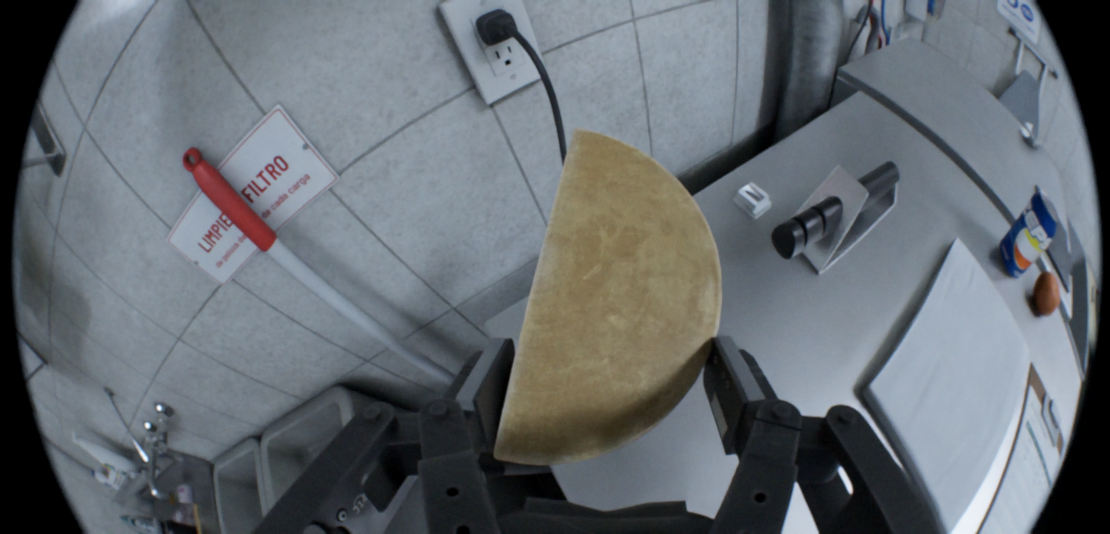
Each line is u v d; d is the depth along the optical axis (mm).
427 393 701
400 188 353
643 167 134
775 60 460
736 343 244
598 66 355
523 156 403
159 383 279
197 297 271
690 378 101
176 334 271
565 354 104
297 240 321
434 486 50
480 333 626
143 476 216
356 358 509
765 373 223
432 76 283
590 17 305
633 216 124
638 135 462
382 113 284
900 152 281
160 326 245
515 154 397
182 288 249
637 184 131
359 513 54
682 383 100
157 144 146
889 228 241
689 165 563
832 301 232
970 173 227
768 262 272
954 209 211
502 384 105
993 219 171
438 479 52
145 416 274
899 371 166
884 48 424
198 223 225
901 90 339
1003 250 139
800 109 462
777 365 223
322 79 229
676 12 334
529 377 102
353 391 532
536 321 109
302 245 329
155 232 189
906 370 163
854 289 228
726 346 98
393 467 74
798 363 217
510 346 116
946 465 99
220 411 408
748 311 255
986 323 130
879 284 220
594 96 384
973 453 83
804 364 215
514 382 101
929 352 157
